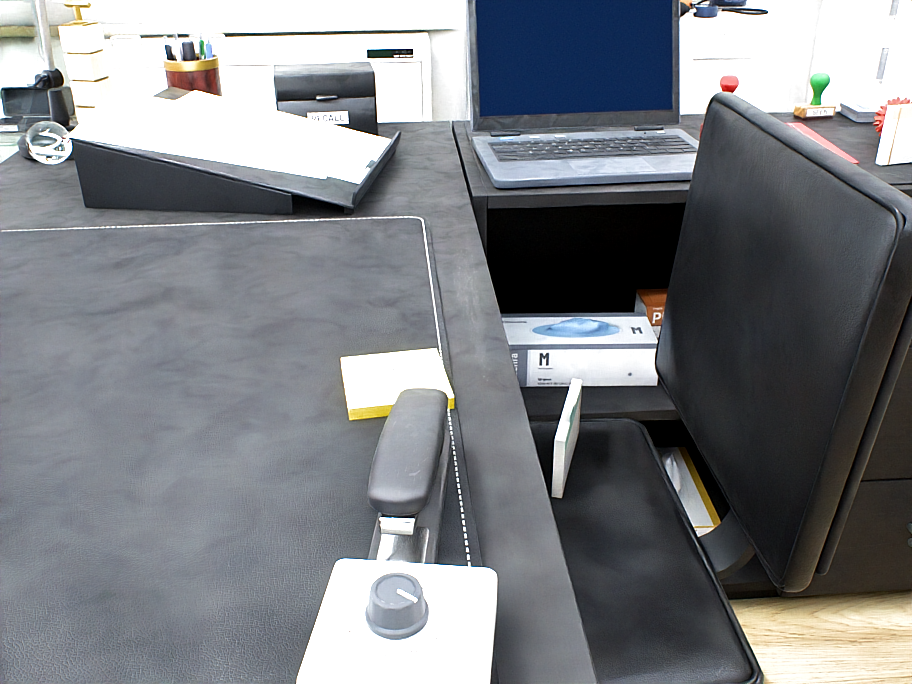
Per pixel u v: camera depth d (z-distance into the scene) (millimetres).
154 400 638
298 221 982
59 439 593
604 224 1515
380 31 2785
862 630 1392
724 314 855
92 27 1206
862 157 1210
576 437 1072
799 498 700
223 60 2560
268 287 819
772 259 749
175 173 1004
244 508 525
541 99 1275
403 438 487
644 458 1049
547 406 1263
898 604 1442
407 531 450
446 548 492
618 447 1067
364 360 669
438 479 536
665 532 925
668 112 1301
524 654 427
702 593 847
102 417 617
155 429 603
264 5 2724
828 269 659
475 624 400
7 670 417
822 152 703
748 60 2448
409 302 786
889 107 1141
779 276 732
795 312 699
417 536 487
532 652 428
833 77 2961
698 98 2488
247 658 422
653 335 1321
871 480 1305
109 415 620
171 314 768
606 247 1536
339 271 852
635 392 1297
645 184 1107
